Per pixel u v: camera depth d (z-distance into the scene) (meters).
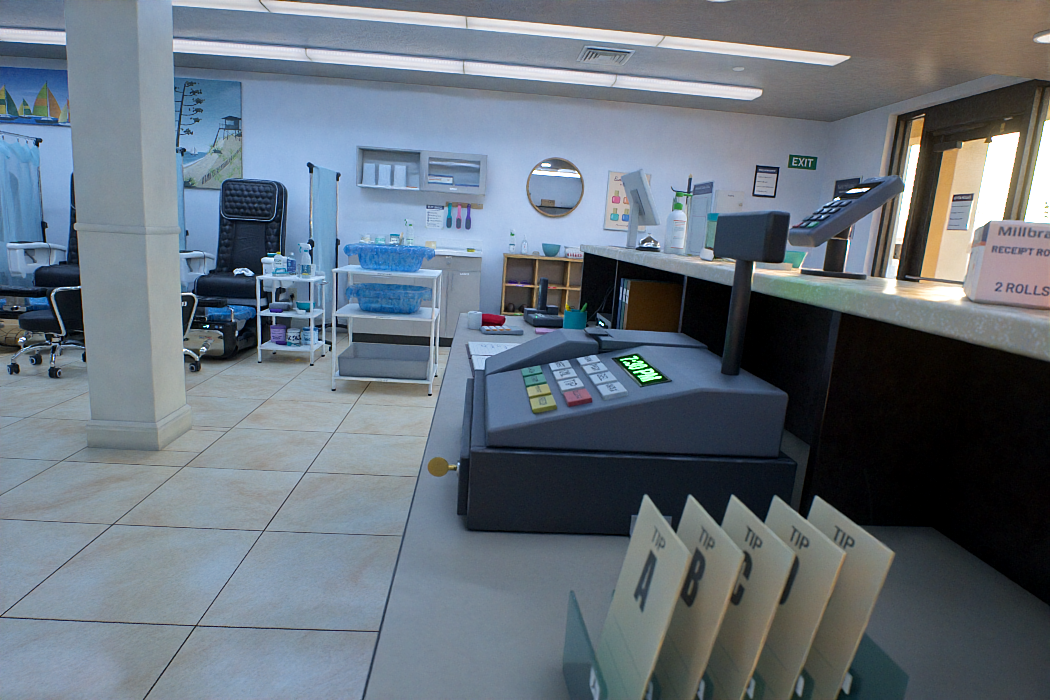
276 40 4.436
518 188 5.839
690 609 0.425
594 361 0.892
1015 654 0.546
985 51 3.117
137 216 2.565
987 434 0.727
